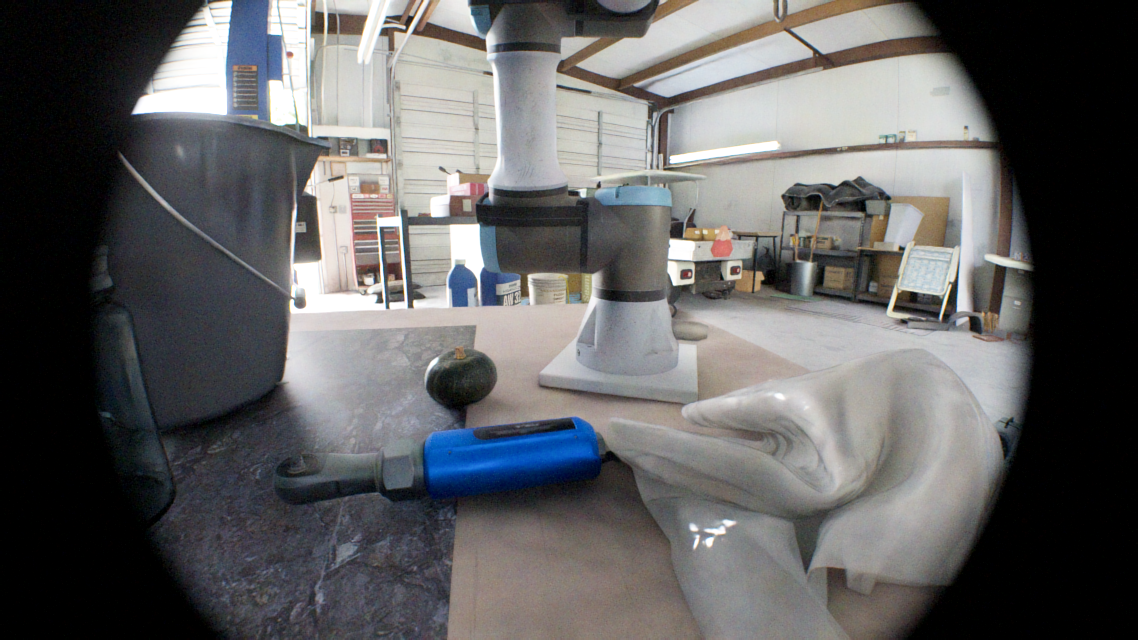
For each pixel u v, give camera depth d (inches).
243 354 14.37
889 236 186.43
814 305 197.99
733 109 288.71
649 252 17.59
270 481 10.92
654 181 223.09
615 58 265.35
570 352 21.16
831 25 186.84
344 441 13.35
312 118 212.42
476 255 122.05
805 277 220.86
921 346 130.36
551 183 16.78
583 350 19.06
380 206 225.41
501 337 26.15
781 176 265.02
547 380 18.17
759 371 20.24
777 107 259.20
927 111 184.71
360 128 219.19
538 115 15.78
